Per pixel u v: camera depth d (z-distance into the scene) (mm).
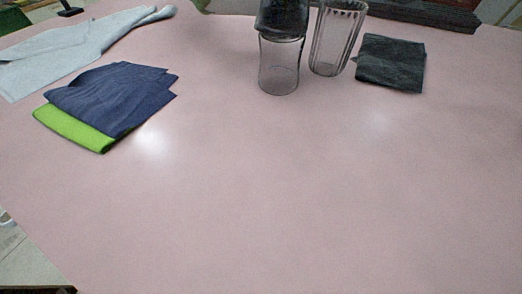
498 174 185
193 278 137
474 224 155
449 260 139
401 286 130
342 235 154
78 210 169
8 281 754
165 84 289
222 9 270
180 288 133
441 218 159
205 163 201
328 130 228
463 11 445
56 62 354
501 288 126
